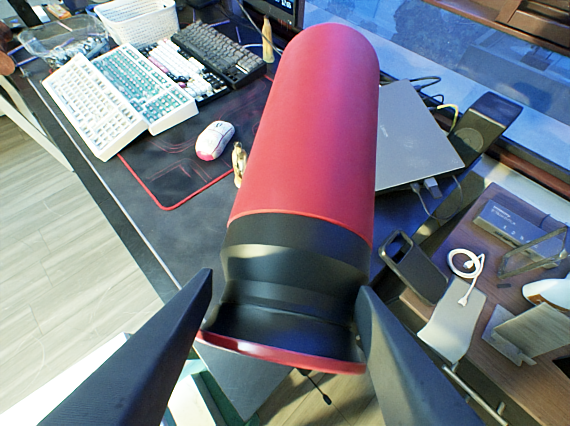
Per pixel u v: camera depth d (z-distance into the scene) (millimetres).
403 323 580
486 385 476
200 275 89
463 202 888
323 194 96
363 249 100
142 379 51
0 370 996
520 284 516
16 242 1270
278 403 968
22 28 891
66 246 1267
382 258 484
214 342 79
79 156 604
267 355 72
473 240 564
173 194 547
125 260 1239
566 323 382
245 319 82
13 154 1562
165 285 455
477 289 506
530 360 418
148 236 500
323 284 88
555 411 410
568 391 424
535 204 718
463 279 518
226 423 817
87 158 597
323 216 92
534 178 753
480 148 531
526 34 543
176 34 836
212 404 811
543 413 408
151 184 559
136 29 771
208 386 866
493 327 453
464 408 54
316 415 953
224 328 83
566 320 381
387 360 70
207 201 545
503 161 787
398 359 66
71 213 1363
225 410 834
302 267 86
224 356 401
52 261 1226
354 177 105
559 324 388
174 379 67
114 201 542
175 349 65
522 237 543
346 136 111
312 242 88
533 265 444
